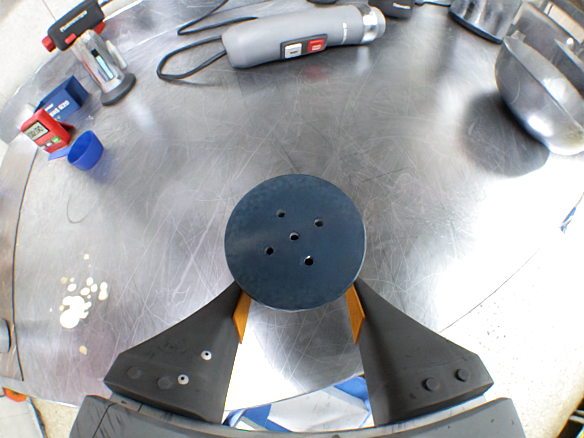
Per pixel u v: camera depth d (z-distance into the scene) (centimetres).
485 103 20.2
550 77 15.6
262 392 11.7
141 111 22.1
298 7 31.0
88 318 13.6
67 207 18.0
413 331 6.4
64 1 15.5
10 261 15.7
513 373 65.6
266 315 13.7
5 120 23.2
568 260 82.4
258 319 13.6
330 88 21.0
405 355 5.5
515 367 66.8
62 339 12.6
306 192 7.9
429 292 13.4
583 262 78.4
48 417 57.9
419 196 16.1
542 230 13.9
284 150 18.2
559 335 65.3
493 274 13.2
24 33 14.2
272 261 7.0
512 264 13.3
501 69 16.3
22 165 22.7
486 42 28.3
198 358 5.7
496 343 75.3
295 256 7.1
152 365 5.0
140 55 29.1
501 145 17.7
